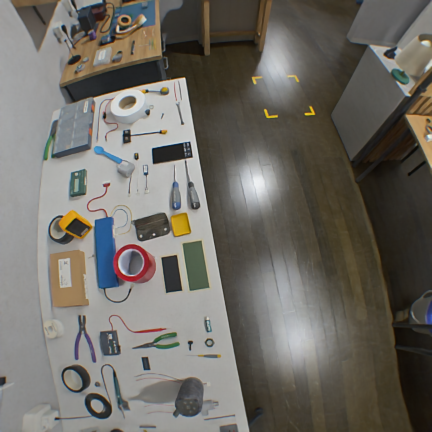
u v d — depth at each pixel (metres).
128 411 0.692
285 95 1.999
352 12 2.619
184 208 0.912
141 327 0.789
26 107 0.823
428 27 1.916
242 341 1.446
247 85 2.029
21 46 0.745
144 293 0.823
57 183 0.947
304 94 2.009
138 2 1.382
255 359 1.411
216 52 2.174
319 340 1.436
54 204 0.920
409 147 1.622
